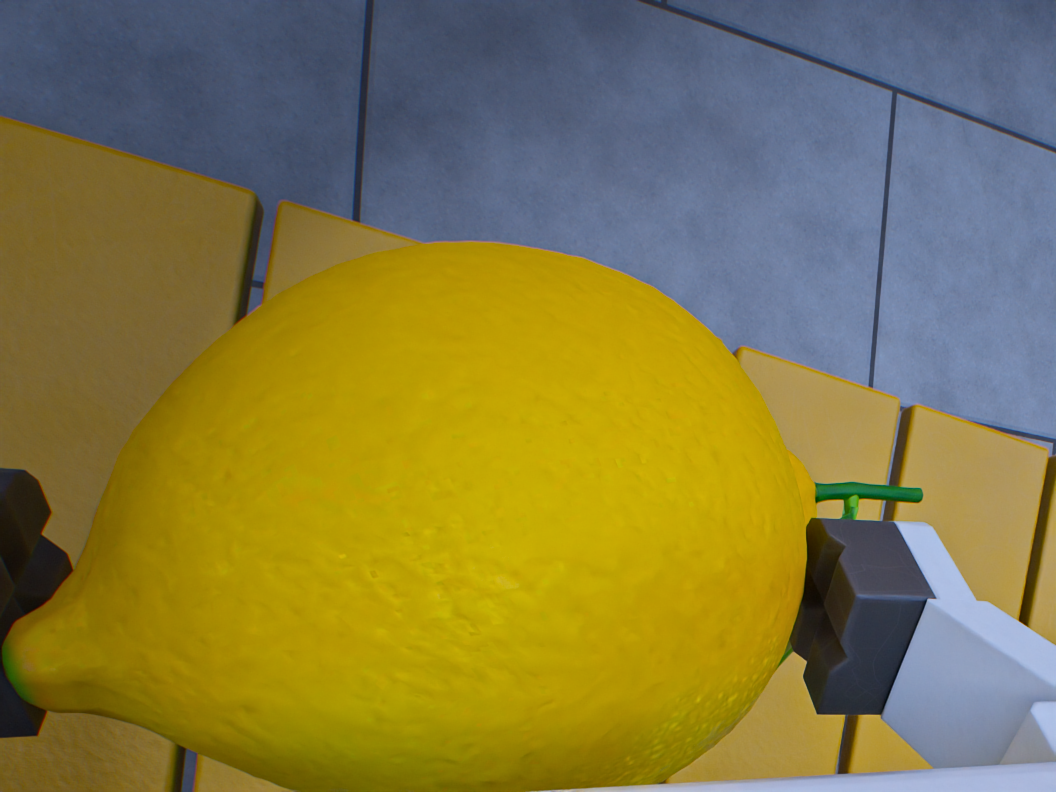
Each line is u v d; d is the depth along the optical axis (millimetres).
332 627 64
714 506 76
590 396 69
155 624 64
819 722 412
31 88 762
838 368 1134
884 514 425
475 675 67
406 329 65
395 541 63
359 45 869
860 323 1139
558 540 67
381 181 895
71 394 281
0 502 68
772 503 83
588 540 68
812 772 414
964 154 1169
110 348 284
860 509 407
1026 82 1193
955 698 97
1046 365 1265
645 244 1015
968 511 431
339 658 64
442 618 65
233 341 67
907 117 1128
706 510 75
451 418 64
